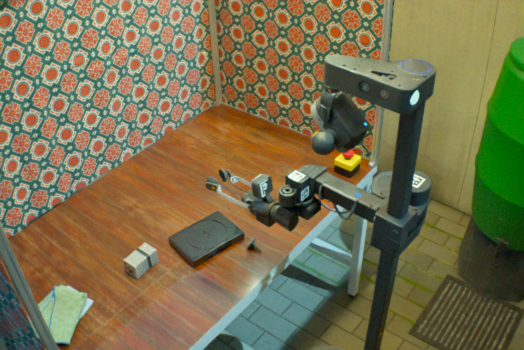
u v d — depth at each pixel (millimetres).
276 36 1934
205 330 1370
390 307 2275
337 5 1703
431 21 2340
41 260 1578
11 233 1663
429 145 2686
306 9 1795
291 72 1982
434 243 2574
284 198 1324
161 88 2015
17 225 1672
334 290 2369
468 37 2260
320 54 1848
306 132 2080
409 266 2462
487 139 1986
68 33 1593
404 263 2479
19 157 1605
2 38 1408
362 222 2055
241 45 2076
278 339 2168
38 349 947
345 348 2117
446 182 2726
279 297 2349
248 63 2091
